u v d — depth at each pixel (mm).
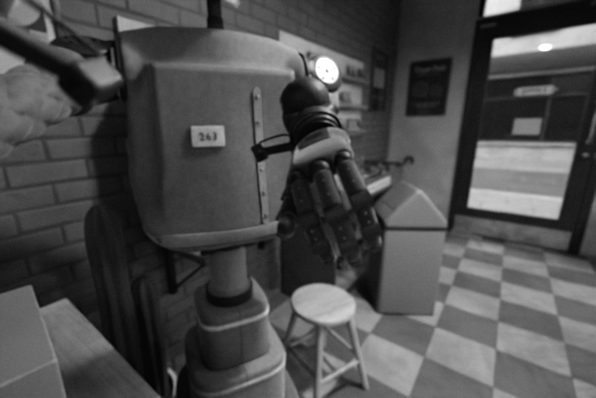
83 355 431
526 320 1829
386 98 3316
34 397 301
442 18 2990
